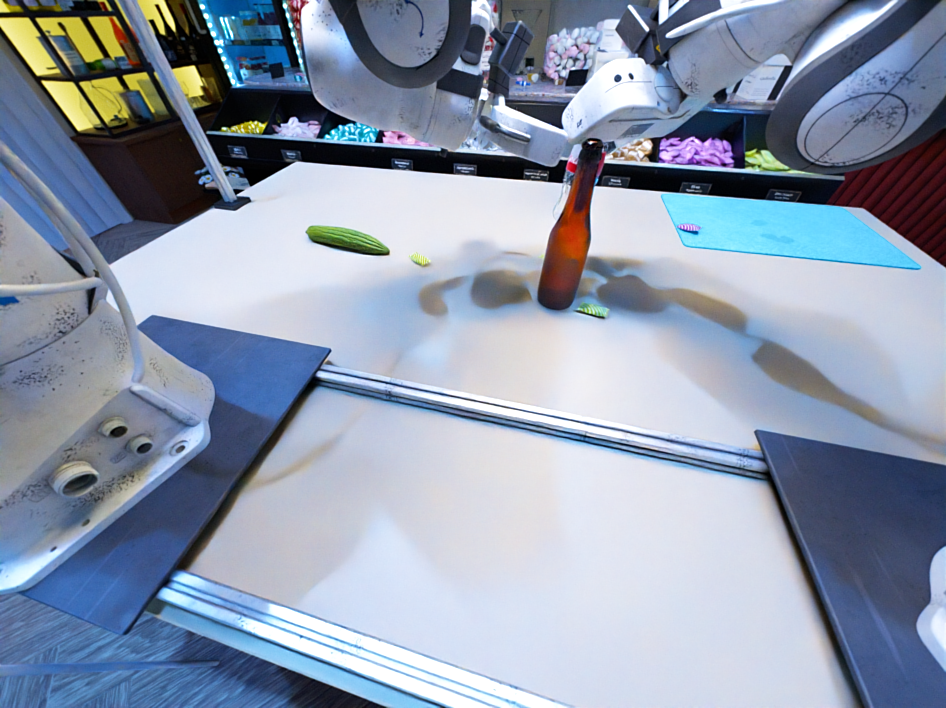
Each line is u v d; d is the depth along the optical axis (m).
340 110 0.352
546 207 0.780
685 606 0.262
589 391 0.408
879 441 0.359
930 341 0.464
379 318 0.507
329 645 0.235
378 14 0.229
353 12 0.232
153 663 0.408
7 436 0.237
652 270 0.593
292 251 0.648
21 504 0.246
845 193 1.054
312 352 0.422
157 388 0.299
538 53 2.132
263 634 0.237
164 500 0.296
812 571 0.258
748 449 0.332
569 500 0.319
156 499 0.297
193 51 2.490
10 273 0.213
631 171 0.905
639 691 0.230
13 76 1.887
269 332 0.487
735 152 0.907
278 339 0.439
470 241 0.670
